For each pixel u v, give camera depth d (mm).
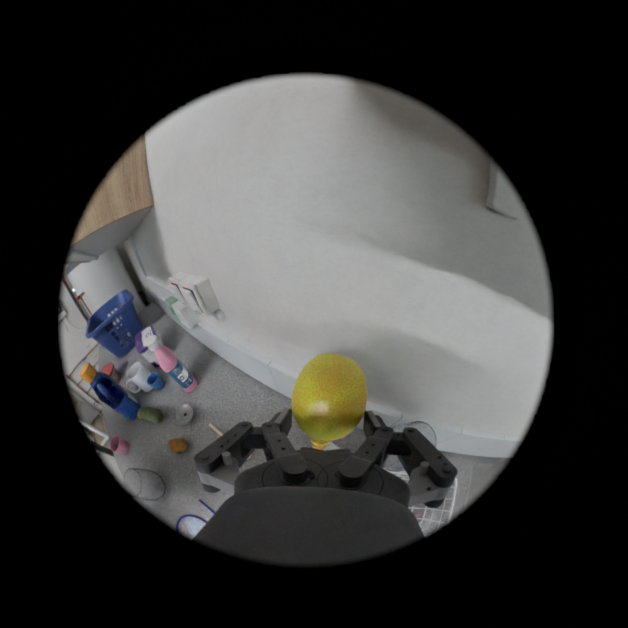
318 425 115
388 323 160
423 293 122
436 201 74
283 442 79
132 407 309
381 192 92
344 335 203
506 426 120
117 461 170
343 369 136
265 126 82
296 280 187
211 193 158
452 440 205
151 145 117
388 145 64
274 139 90
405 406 231
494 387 116
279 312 239
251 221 163
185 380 403
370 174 86
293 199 127
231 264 226
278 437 84
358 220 115
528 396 78
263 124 80
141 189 183
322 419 115
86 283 453
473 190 52
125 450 206
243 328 333
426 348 151
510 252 55
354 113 55
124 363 497
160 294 683
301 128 77
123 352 522
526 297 58
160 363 334
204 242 226
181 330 680
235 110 70
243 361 433
